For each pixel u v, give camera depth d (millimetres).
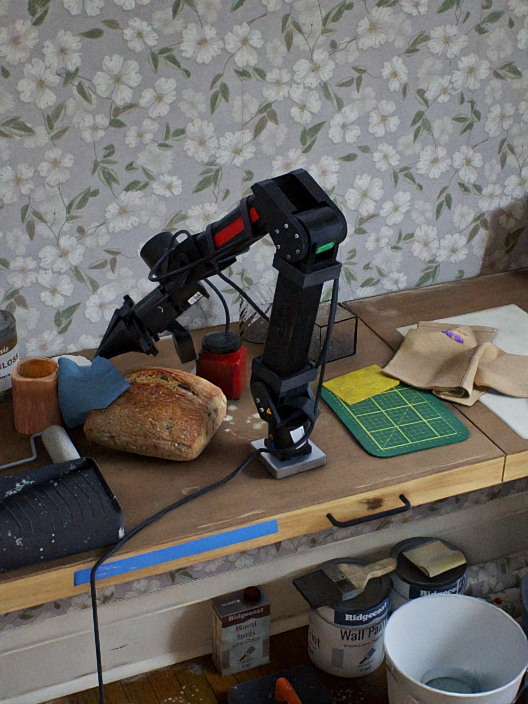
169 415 1711
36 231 1944
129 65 1878
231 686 2429
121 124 1918
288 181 1570
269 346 1653
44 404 1777
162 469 1727
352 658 2425
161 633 2449
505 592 2597
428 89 2125
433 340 2047
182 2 1865
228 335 1888
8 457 1749
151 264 1796
